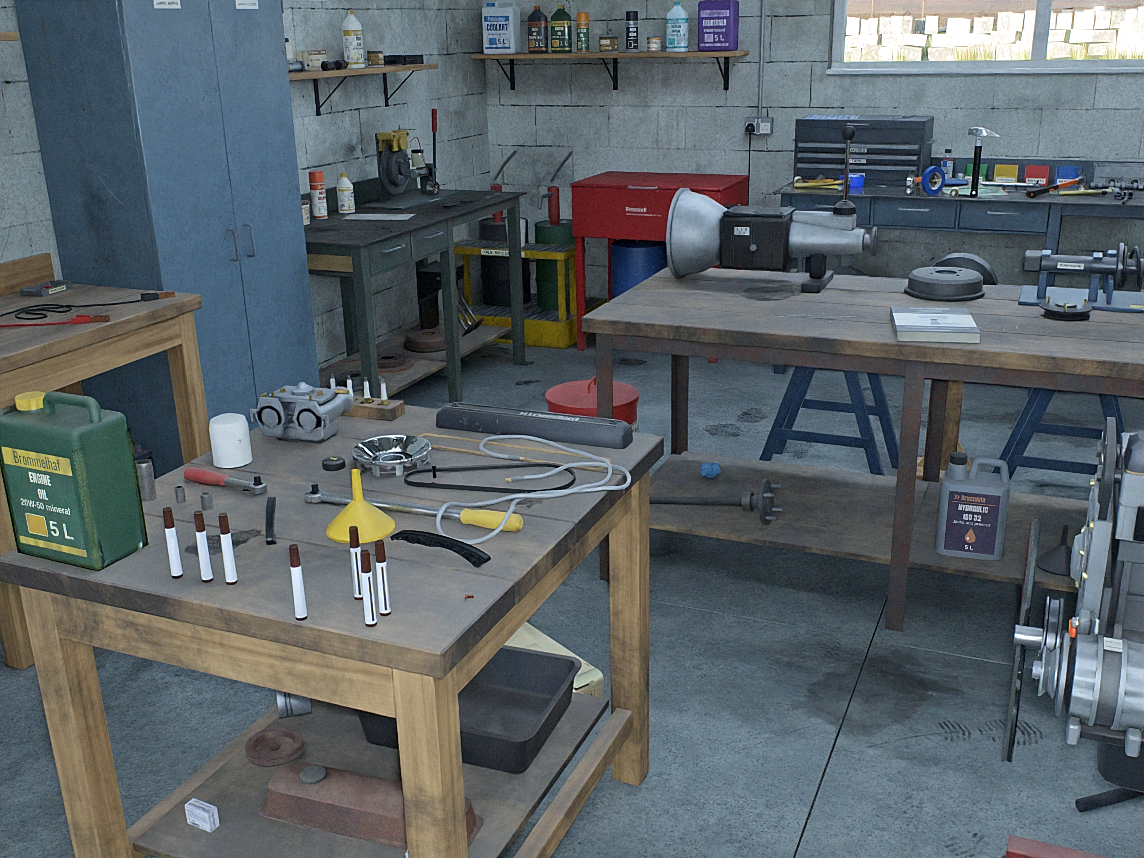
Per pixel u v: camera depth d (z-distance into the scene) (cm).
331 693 174.4
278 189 429.2
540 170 666.6
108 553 188.5
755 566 372.0
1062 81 546.8
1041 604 344.1
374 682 170.1
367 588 166.3
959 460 324.9
